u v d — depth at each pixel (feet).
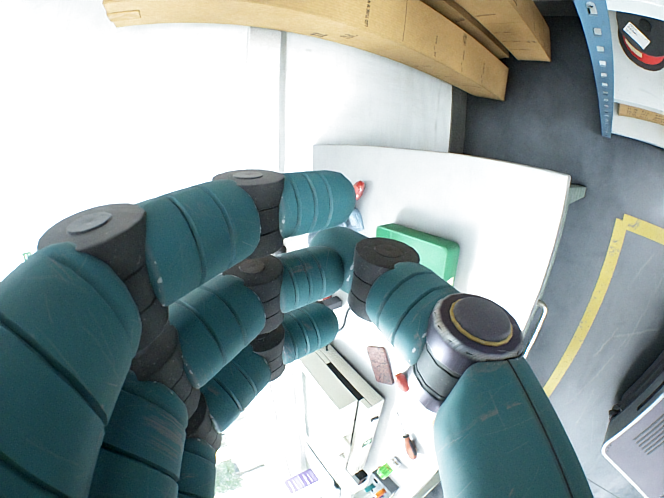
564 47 1.739
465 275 1.190
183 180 1.725
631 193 1.587
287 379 2.877
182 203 0.194
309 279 0.367
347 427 1.994
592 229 2.099
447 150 3.286
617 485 1.145
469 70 2.122
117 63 1.142
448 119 3.111
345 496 2.666
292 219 0.298
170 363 0.191
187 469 0.192
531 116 2.463
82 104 1.103
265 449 3.791
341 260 0.409
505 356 0.206
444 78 2.466
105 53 1.056
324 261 0.386
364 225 1.795
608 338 1.939
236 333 0.271
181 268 0.182
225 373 0.315
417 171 1.327
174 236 0.177
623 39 0.560
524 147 2.668
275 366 0.392
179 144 1.621
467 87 2.603
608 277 1.959
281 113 1.963
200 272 0.203
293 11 1.172
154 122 1.463
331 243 0.434
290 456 3.577
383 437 2.040
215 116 1.694
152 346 0.197
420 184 1.329
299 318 0.435
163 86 1.403
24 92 0.756
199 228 0.197
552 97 2.142
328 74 2.047
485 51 2.120
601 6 0.259
